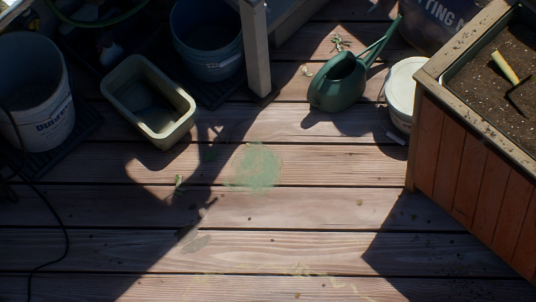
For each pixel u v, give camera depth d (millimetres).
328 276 5255
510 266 5135
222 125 5469
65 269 5274
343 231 5321
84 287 5246
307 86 5519
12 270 5283
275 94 5483
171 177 5396
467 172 4768
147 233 5317
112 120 5492
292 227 5307
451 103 4499
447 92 4516
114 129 5477
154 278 5250
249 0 4853
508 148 4438
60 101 5182
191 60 5372
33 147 5381
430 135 4776
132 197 5372
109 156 5436
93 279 5256
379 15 5623
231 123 5471
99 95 5533
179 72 5544
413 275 5224
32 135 5281
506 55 4634
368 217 5313
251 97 5482
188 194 5369
